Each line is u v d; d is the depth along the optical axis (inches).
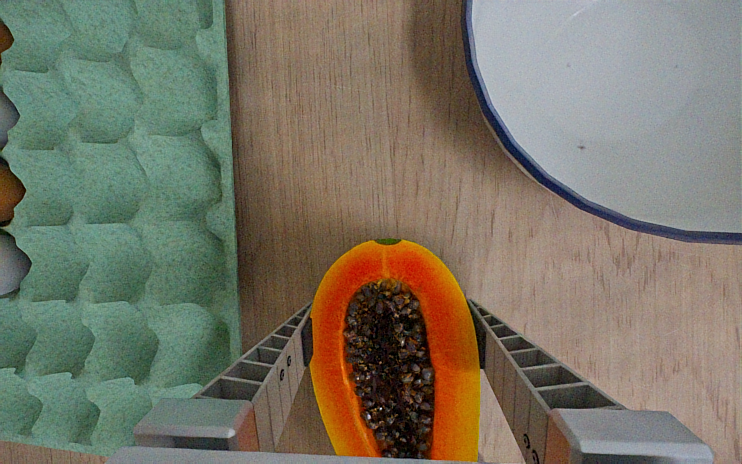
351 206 7.31
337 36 7.18
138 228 6.92
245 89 7.72
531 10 5.86
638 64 5.89
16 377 8.85
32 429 7.91
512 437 6.82
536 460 3.29
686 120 5.68
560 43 6.15
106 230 7.54
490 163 6.63
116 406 8.03
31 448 9.85
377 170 7.14
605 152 5.94
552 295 6.51
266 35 7.53
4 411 8.67
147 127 6.85
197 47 6.47
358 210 7.28
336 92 7.25
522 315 6.65
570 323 6.47
